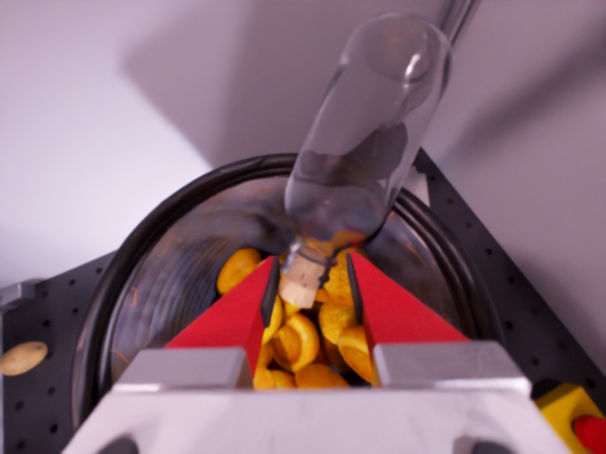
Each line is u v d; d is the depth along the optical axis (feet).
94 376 0.577
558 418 1.000
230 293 0.285
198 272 0.958
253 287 0.292
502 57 1.019
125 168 1.076
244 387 0.197
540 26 0.870
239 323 0.239
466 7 0.997
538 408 1.030
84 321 0.580
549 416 1.004
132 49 0.733
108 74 0.760
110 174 1.069
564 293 1.198
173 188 1.309
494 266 1.394
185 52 0.798
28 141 0.824
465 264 0.578
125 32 0.694
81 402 0.527
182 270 0.873
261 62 0.932
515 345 1.252
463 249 0.591
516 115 1.062
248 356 0.220
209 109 1.007
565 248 1.106
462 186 1.508
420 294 0.789
